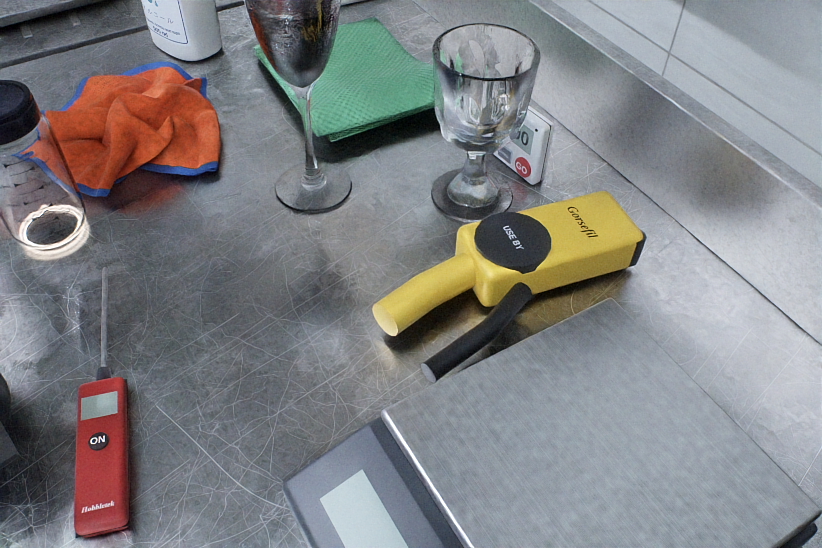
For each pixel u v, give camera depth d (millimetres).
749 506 382
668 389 432
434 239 607
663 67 602
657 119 601
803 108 500
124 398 482
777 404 502
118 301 555
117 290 563
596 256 550
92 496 431
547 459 400
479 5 767
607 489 388
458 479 391
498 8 739
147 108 660
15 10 864
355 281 574
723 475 394
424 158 680
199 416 488
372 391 504
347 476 416
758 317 555
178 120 662
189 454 469
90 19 859
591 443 407
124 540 429
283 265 584
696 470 396
